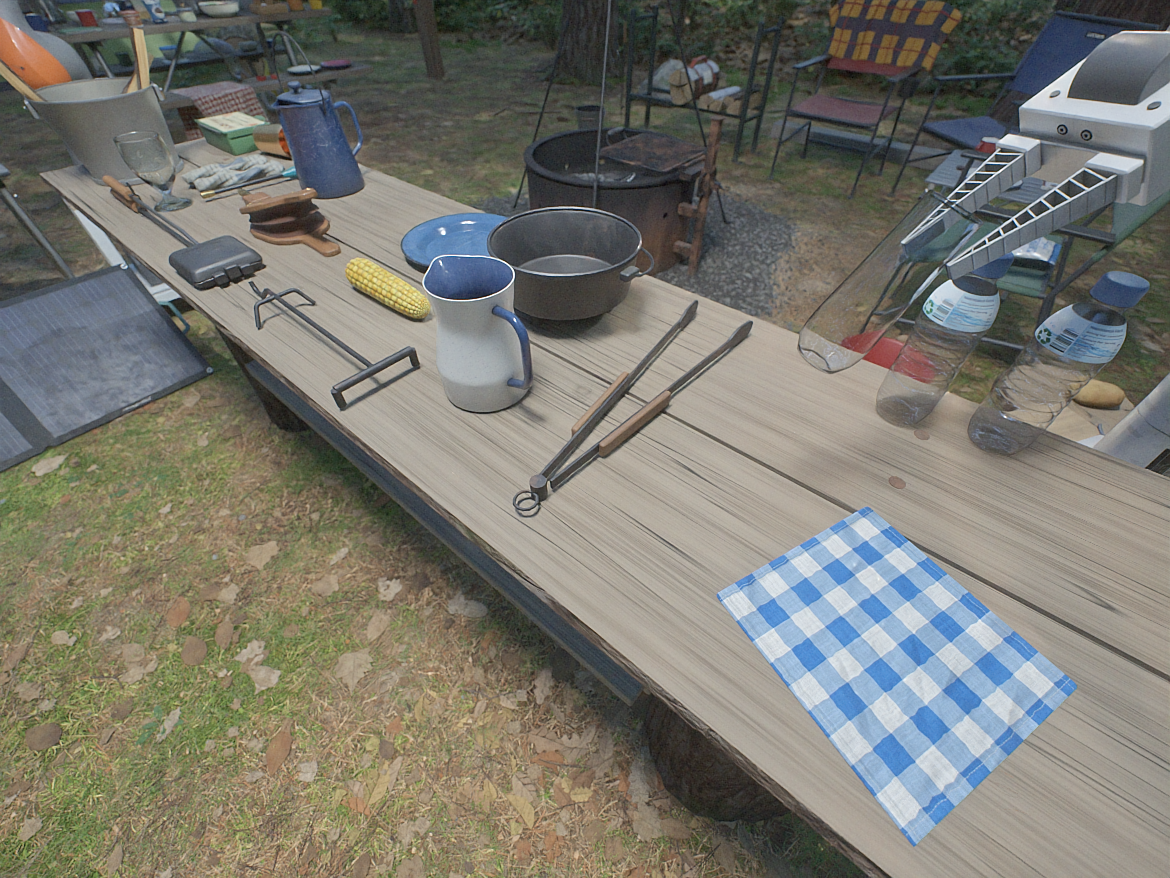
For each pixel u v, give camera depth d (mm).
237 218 1033
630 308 792
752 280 2412
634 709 1095
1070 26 2553
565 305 679
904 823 338
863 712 386
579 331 748
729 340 695
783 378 671
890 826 338
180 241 958
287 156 1274
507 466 562
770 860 919
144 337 1822
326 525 1431
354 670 1153
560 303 676
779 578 465
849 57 3125
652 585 461
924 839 334
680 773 894
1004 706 389
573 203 2184
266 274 868
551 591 457
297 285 842
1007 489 540
